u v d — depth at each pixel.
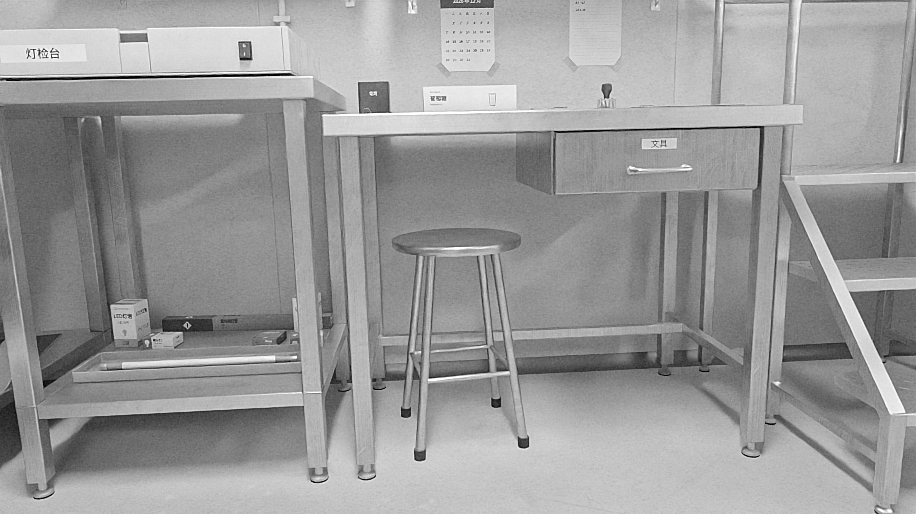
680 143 1.315
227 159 1.853
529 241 1.956
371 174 1.781
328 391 1.888
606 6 1.853
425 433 1.472
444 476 1.397
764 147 1.324
